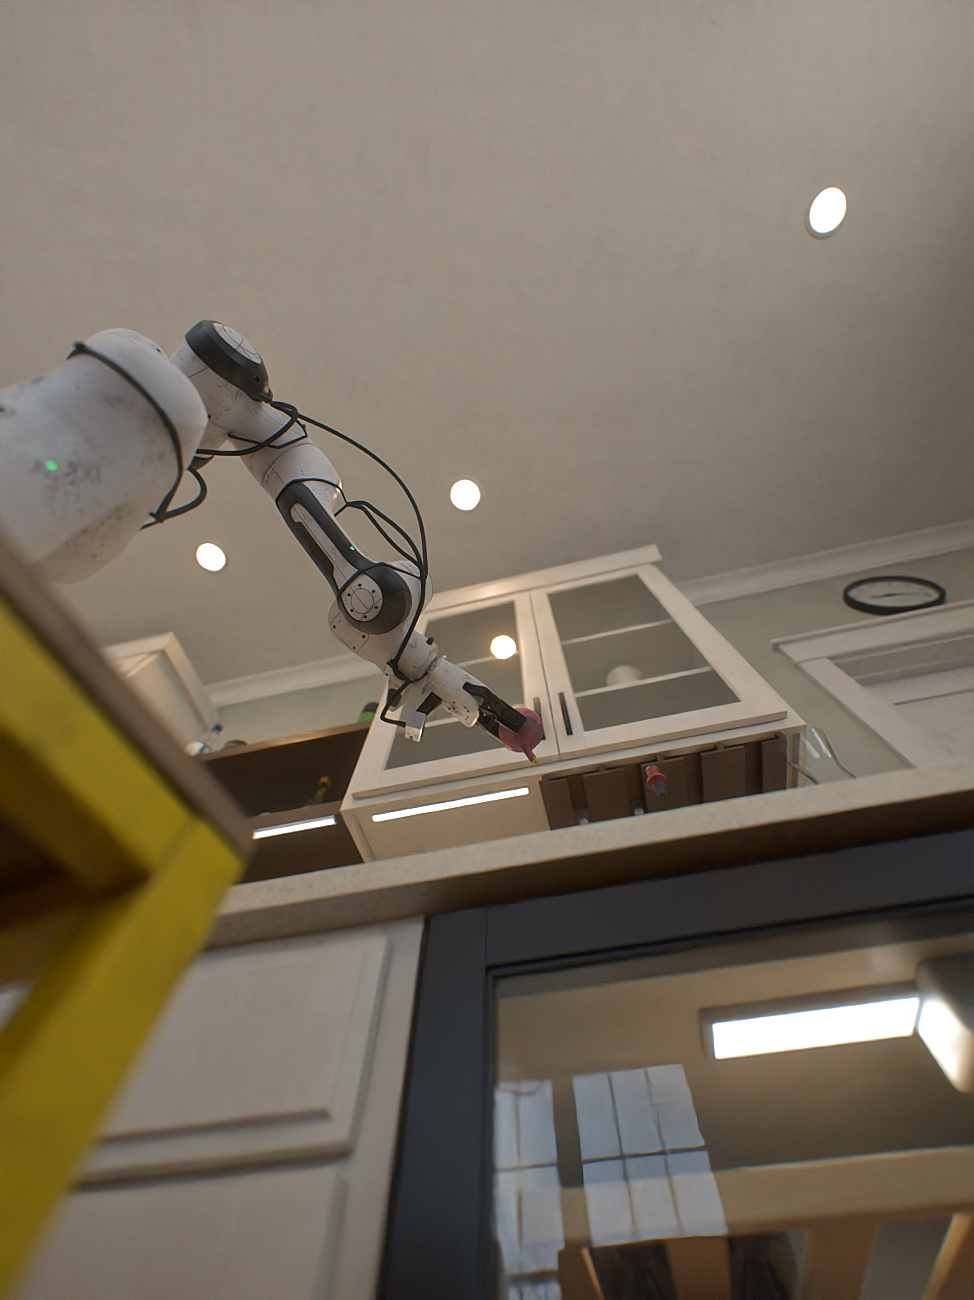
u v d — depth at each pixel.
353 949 0.429
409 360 1.895
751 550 2.212
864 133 1.620
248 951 0.469
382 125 1.610
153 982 0.157
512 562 2.234
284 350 1.880
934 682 1.606
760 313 1.831
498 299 1.812
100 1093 0.135
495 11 1.501
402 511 2.137
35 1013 0.138
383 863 0.471
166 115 1.600
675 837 0.422
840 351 1.884
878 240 1.740
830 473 2.072
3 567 0.160
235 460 2.048
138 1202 0.306
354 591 0.695
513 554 2.219
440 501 2.119
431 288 1.798
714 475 2.075
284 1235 0.278
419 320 1.840
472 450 2.032
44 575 0.481
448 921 0.425
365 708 1.758
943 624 1.656
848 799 0.416
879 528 2.171
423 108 1.593
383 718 0.801
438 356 1.889
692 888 0.400
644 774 1.012
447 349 1.879
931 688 1.585
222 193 1.683
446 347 1.877
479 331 1.855
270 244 1.742
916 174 1.664
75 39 1.526
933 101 1.588
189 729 2.167
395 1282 0.253
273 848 1.215
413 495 2.109
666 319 1.839
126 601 2.312
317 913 0.461
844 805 0.412
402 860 0.469
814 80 1.567
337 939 0.458
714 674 1.291
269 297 1.809
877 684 1.659
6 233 1.728
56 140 1.625
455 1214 0.269
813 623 1.880
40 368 1.905
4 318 1.835
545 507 2.131
